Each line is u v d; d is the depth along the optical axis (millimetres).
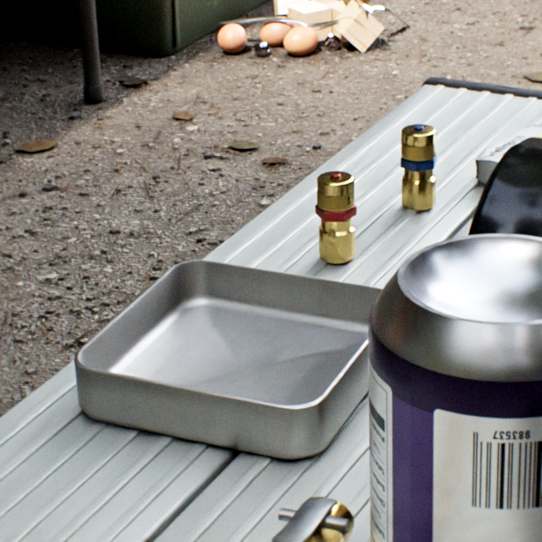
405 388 387
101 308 1730
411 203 730
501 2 2716
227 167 2084
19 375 1602
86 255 1854
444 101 860
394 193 749
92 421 574
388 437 399
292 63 2460
